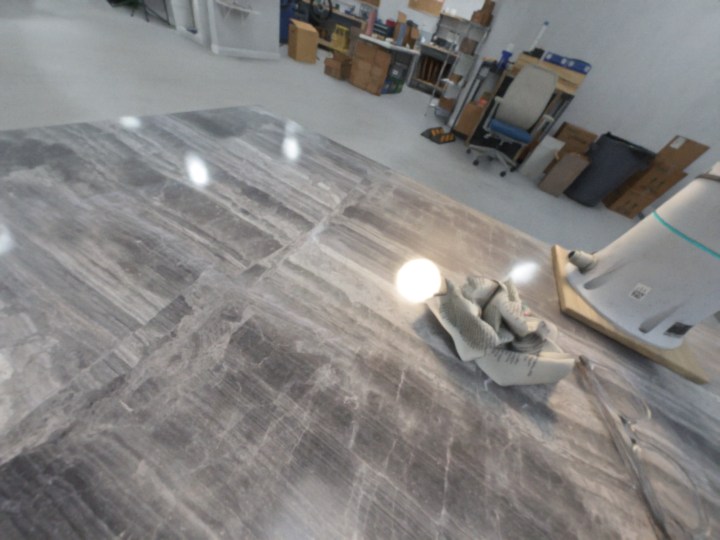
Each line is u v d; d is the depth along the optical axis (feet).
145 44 10.264
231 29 12.066
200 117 1.560
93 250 0.746
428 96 20.185
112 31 10.356
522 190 9.521
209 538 0.427
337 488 0.514
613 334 1.060
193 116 1.545
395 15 20.922
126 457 0.469
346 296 0.868
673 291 0.953
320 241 1.034
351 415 0.614
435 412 0.670
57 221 0.783
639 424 0.808
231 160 1.299
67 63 7.060
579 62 9.507
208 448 0.506
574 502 0.606
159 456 0.481
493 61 10.785
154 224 0.874
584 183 9.854
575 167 9.262
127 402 0.524
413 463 0.578
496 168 10.706
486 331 0.762
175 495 0.451
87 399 0.511
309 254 0.965
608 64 10.339
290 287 0.834
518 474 0.617
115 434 0.486
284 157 1.473
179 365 0.595
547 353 0.808
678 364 1.007
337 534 0.469
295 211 1.134
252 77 10.901
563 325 1.056
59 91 5.868
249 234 0.958
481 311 0.891
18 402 0.483
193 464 0.485
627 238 1.099
